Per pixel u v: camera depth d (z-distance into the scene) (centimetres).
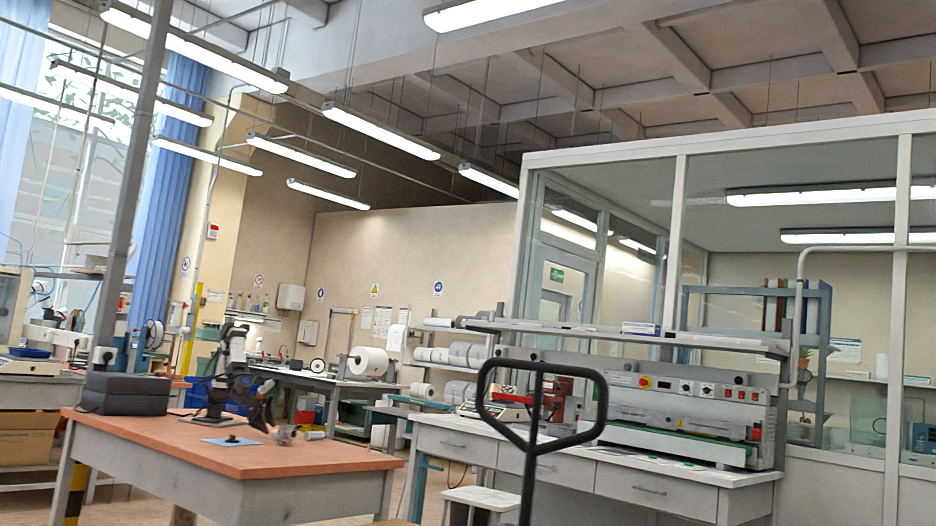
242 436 266.6
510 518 417.1
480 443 353.0
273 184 979.7
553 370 180.5
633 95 861.7
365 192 1112.9
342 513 239.1
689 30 718.6
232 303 914.4
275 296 984.3
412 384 814.1
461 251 844.7
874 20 659.5
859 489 308.9
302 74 763.8
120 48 816.3
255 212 957.8
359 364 614.2
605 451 313.9
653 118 975.4
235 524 207.4
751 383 336.9
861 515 306.8
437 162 894.5
